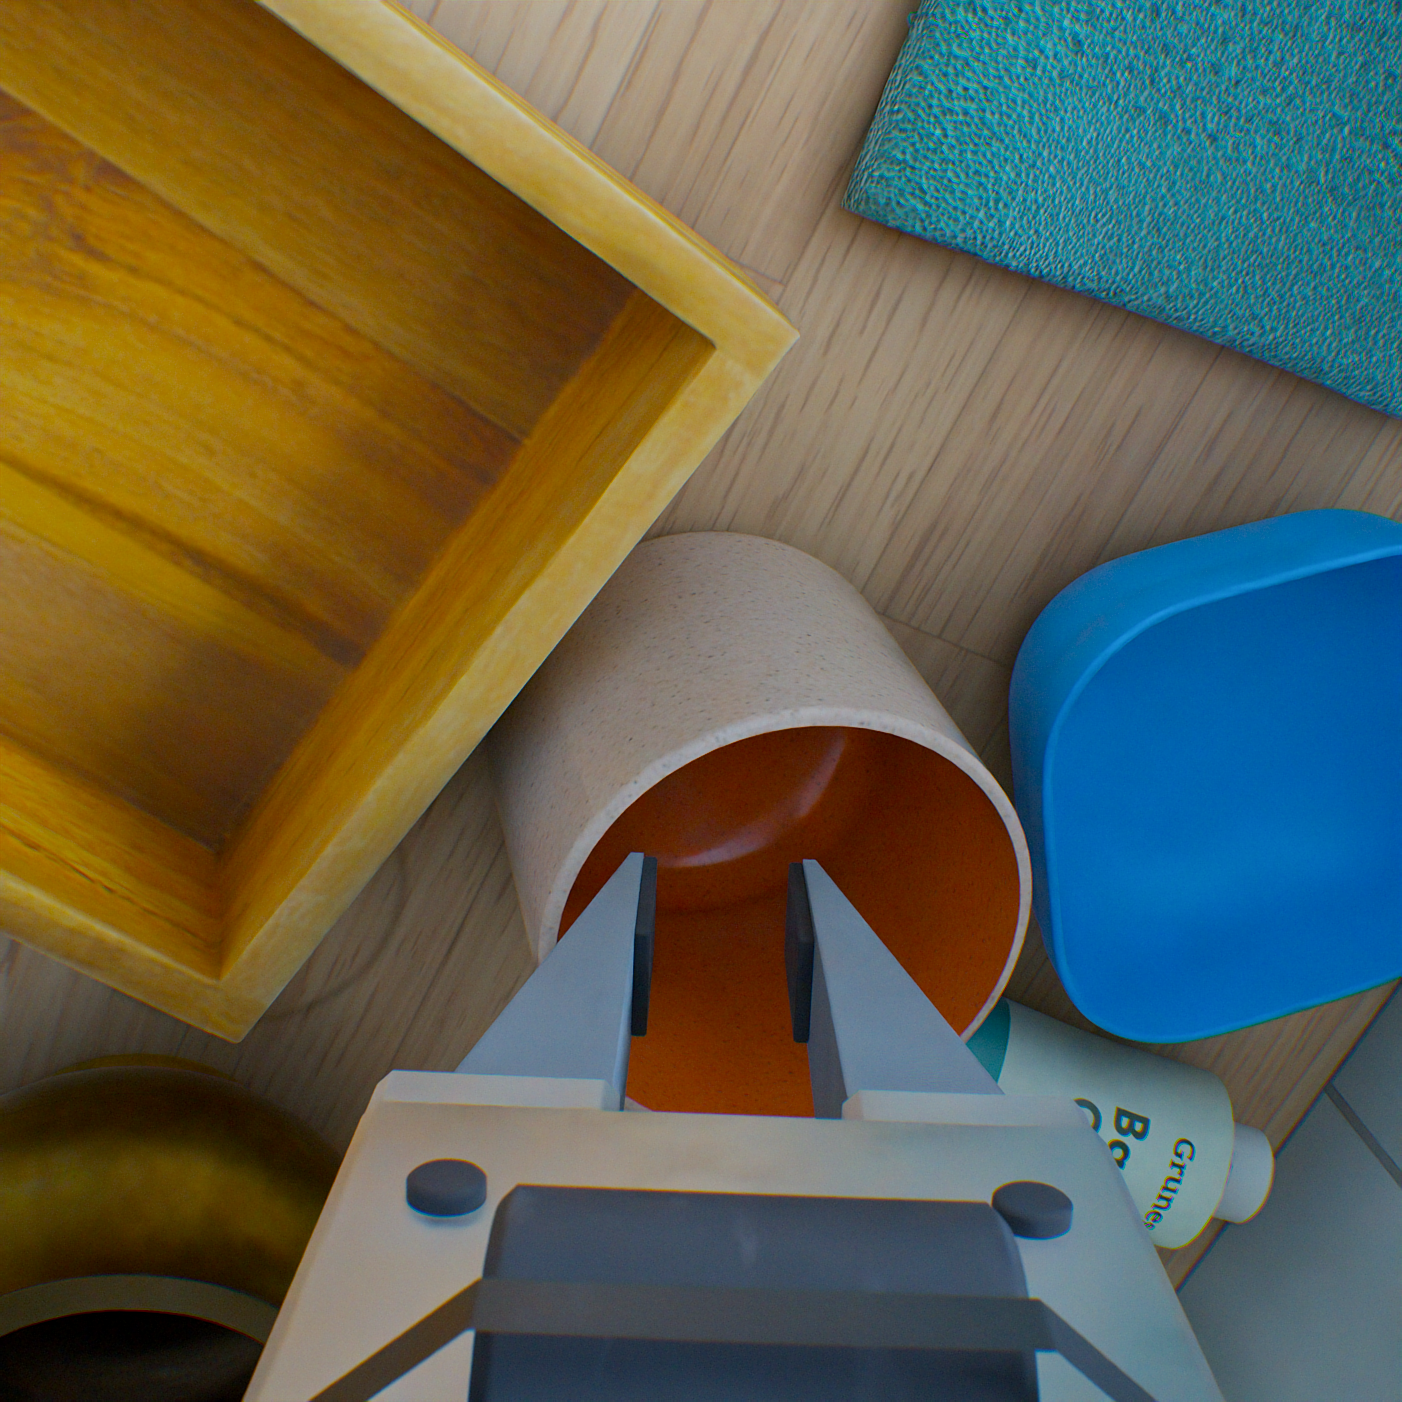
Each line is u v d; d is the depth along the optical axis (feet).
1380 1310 1.328
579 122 0.992
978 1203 0.370
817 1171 0.468
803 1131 0.491
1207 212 1.055
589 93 0.986
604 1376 0.322
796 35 0.995
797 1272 0.339
